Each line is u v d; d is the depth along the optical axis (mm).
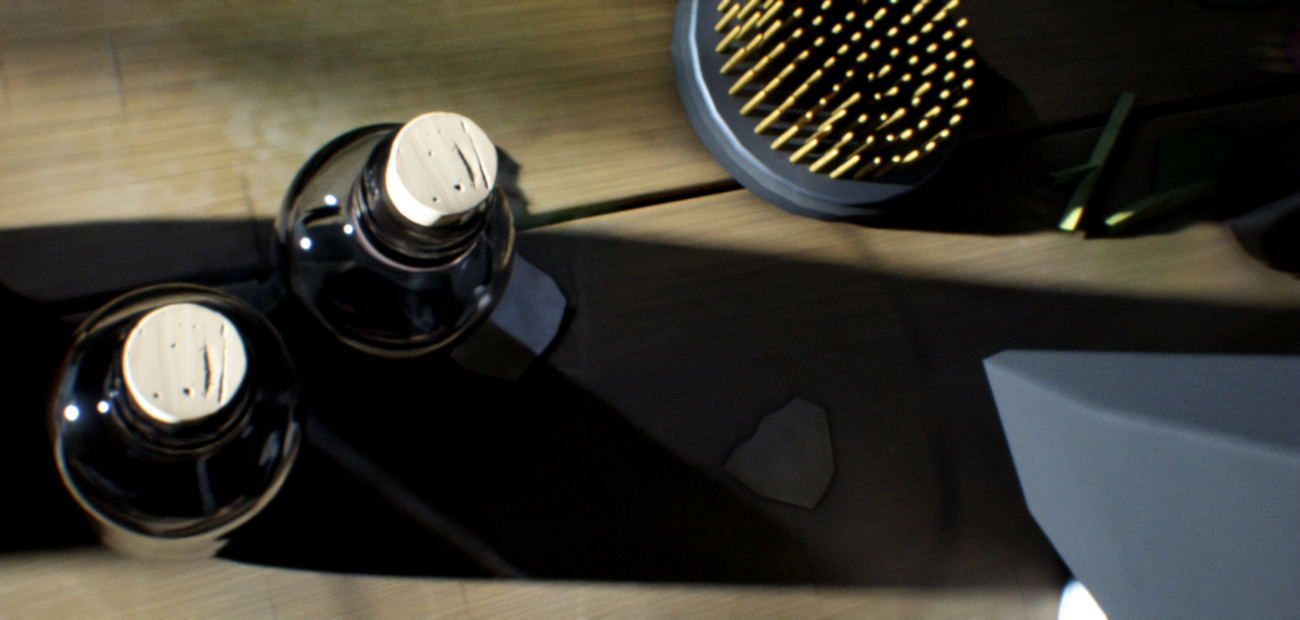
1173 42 388
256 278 290
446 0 313
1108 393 62
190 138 285
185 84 287
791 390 319
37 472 259
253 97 292
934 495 325
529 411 296
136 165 280
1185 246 371
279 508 273
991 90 361
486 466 290
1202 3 396
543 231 308
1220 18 398
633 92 324
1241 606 55
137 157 280
